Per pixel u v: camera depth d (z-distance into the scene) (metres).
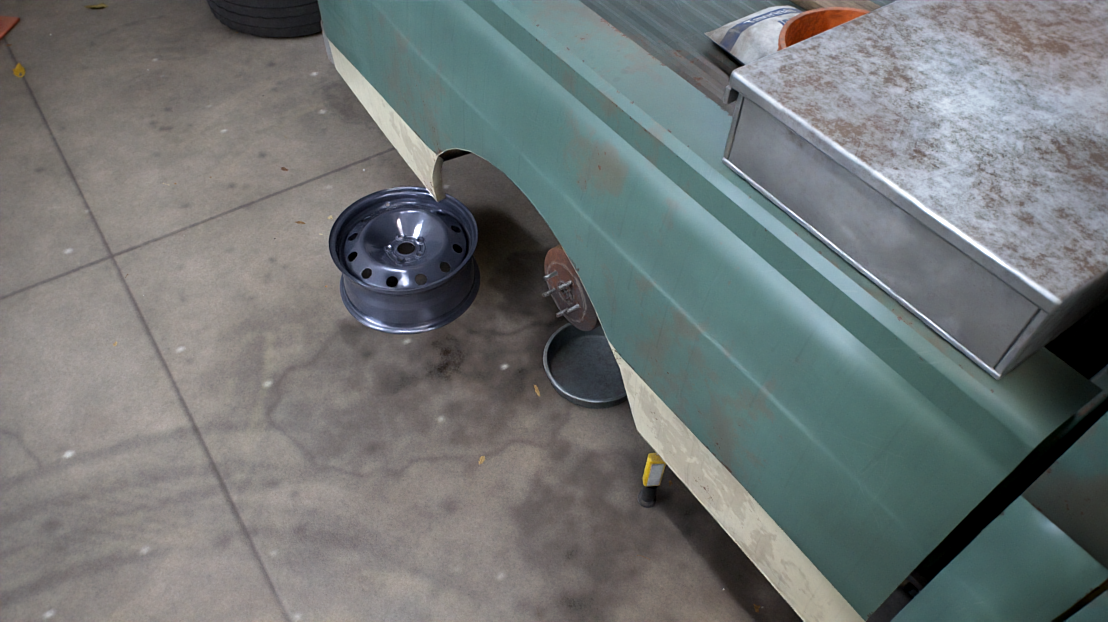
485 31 1.648
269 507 2.191
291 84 3.433
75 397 2.398
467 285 2.644
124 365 2.477
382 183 3.048
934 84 1.129
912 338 1.062
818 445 1.240
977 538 1.061
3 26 3.611
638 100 1.367
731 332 1.320
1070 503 0.952
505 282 2.744
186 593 2.036
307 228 2.882
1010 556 1.029
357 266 2.525
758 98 1.117
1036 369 1.019
